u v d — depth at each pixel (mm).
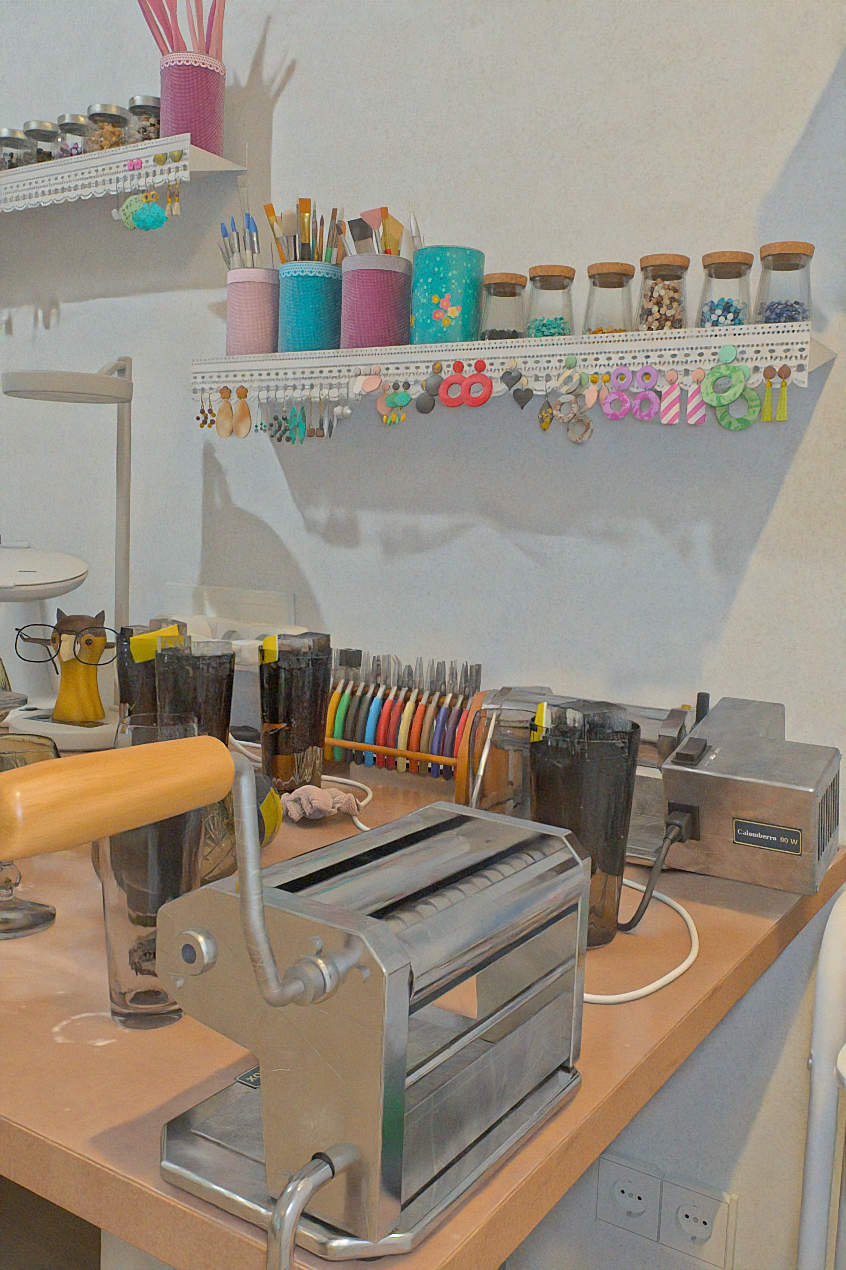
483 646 1245
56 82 1554
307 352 1225
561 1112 546
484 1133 501
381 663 1321
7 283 1637
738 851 829
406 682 1204
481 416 1227
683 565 1115
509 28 1179
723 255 1009
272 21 1346
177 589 1480
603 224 1137
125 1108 534
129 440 1399
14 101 1603
